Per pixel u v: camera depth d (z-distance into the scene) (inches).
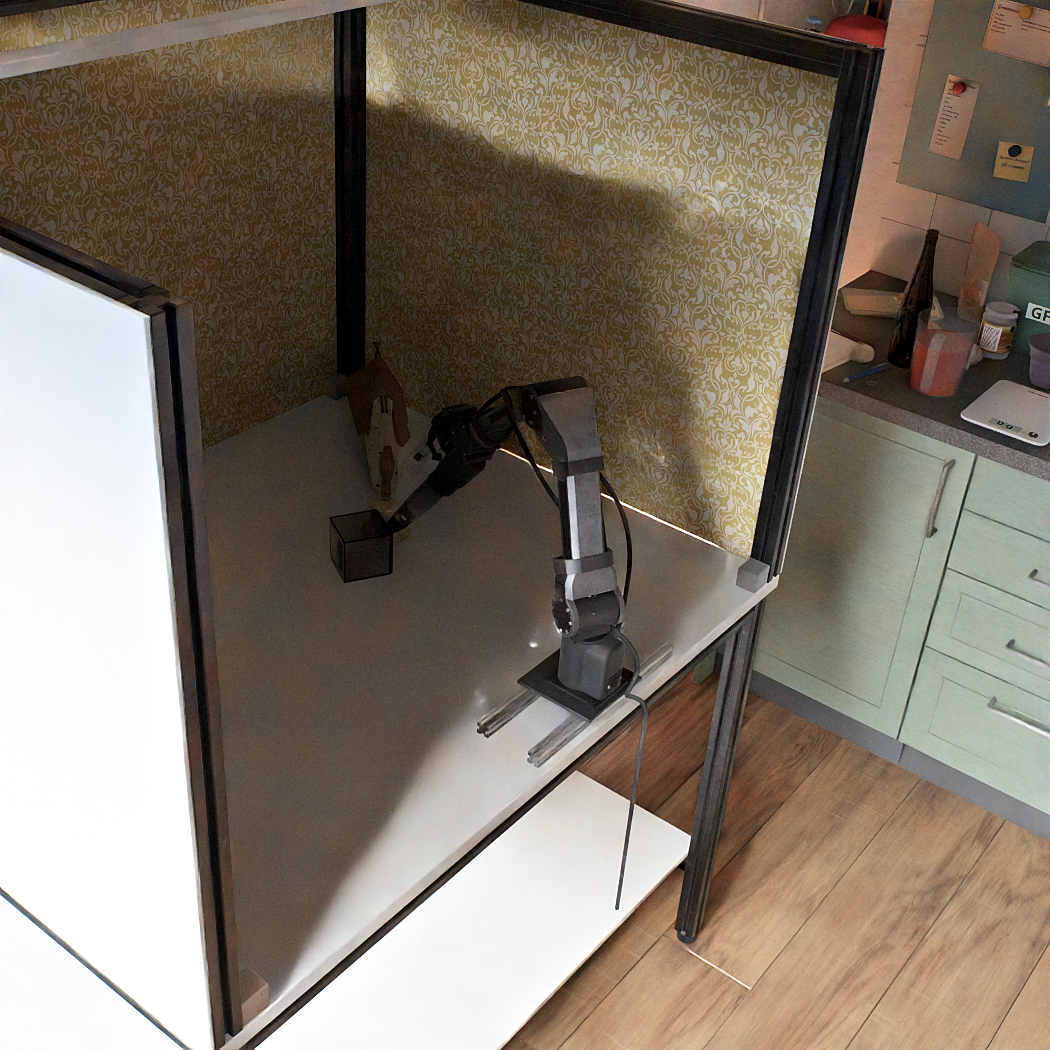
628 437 92.55
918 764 123.90
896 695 119.27
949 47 116.71
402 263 99.24
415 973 91.63
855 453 112.14
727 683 93.38
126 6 79.05
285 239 96.28
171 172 86.16
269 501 92.59
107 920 57.81
